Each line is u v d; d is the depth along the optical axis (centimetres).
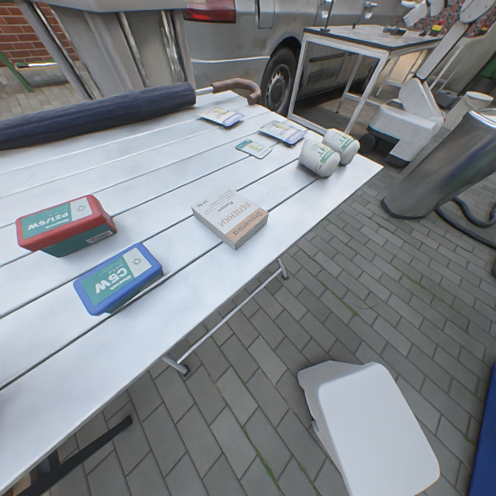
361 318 85.4
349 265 101.8
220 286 18.8
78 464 41.0
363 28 141.7
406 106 141.4
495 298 96.0
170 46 64.0
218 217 21.3
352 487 37.9
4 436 12.0
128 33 51.3
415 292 94.9
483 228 126.2
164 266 19.7
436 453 61.3
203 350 74.0
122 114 34.8
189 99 41.1
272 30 122.9
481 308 92.2
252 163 32.0
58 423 12.5
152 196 25.7
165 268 19.5
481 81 276.7
